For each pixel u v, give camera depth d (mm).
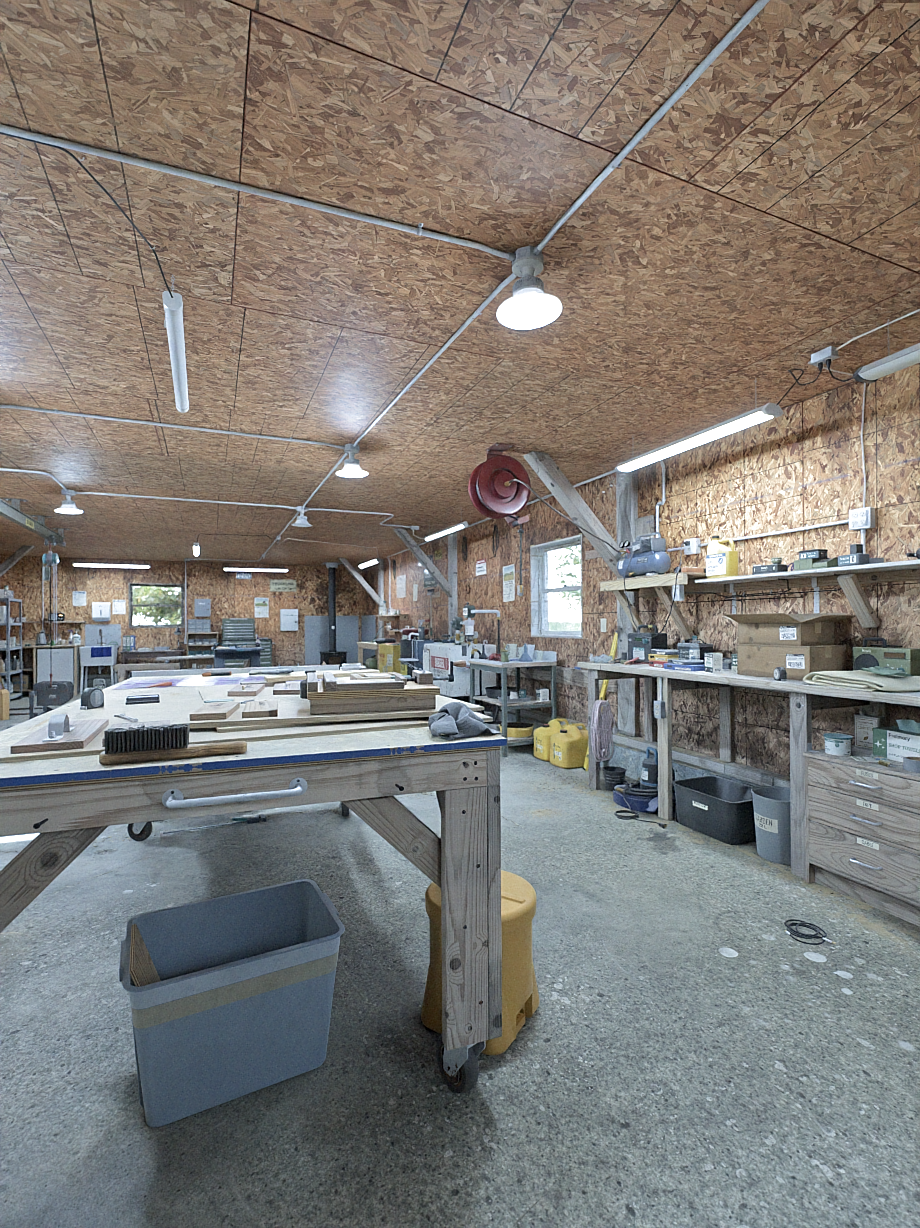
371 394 3259
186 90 1397
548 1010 1860
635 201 1777
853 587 2936
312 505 6301
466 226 1884
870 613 2969
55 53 1305
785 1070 1605
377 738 1492
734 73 1364
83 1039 1744
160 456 4432
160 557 11057
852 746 2870
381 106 1445
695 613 4157
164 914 1752
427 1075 1596
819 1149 1365
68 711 1919
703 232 1921
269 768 1297
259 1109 1488
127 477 5055
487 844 1470
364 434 3890
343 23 1244
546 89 1402
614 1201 1246
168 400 3325
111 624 11221
